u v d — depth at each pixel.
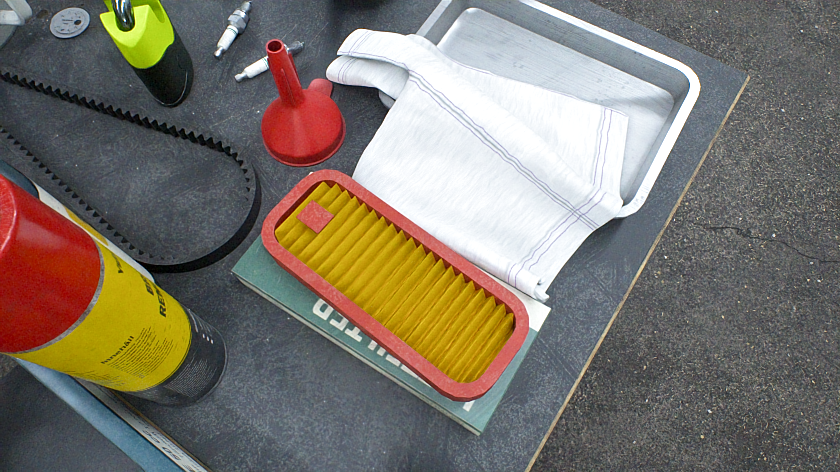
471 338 0.399
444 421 0.409
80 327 0.259
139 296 0.300
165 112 0.520
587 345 0.430
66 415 1.135
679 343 1.294
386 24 0.558
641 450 1.204
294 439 0.405
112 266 0.278
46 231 0.229
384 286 0.415
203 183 0.490
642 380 1.262
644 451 1.203
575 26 0.517
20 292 0.220
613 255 0.459
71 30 0.556
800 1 1.699
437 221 0.449
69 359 0.273
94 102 0.510
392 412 0.412
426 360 0.376
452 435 0.405
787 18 1.674
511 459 0.398
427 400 0.400
